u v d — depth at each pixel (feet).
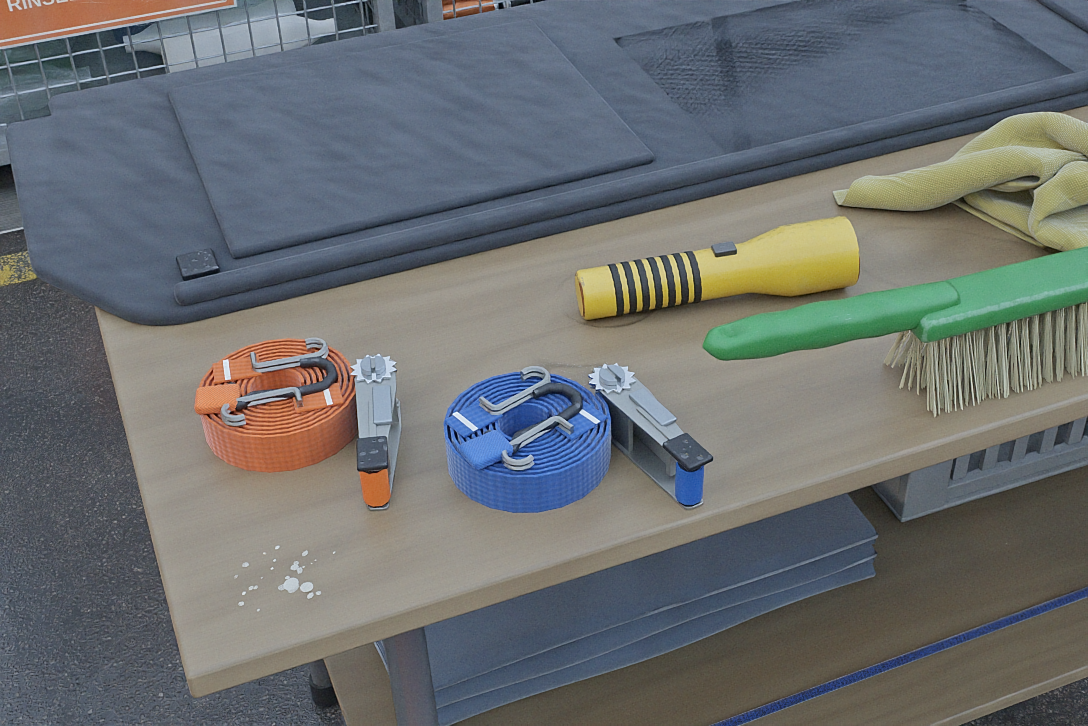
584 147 3.229
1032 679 3.675
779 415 2.551
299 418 2.460
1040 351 2.638
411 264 2.958
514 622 3.585
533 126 3.310
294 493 2.427
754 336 2.344
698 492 2.343
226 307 2.848
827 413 2.551
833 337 2.394
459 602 2.245
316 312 2.856
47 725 4.989
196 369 2.717
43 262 2.956
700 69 3.561
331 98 3.438
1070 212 2.944
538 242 3.037
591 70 3.570
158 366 2.729
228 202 3.080
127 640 5.293
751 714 3.585
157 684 5.121
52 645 5.286
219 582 2.265
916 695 3.646
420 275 2.950
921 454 2.477
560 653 3.602
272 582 2.261
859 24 3.739
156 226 3.054
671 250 2.995
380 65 3.567
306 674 5.135
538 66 3.544
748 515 2.393
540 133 3.283
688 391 2.614
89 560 5.636
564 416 2.411
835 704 3.632
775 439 2.499
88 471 6.065
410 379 2.670
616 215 3.089
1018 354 2.554
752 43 3.667
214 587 2.257
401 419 2.577
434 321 2.817
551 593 3.659
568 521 2.350
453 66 3.554
